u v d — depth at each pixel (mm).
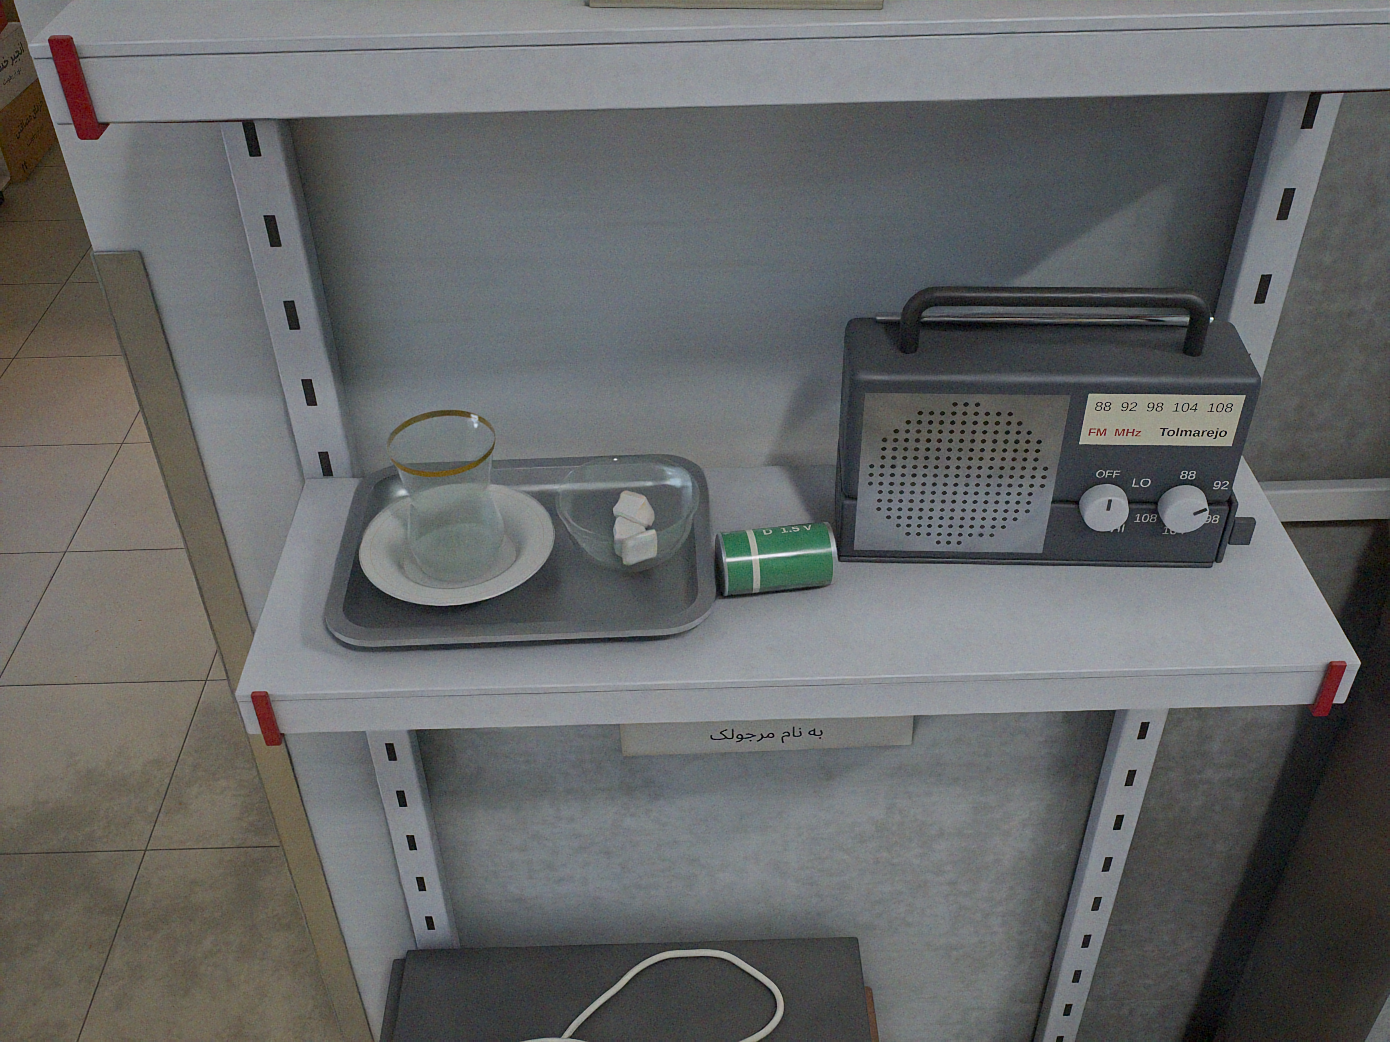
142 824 2347
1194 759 1021
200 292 762
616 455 802
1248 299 756
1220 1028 1180
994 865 1095
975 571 739
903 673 680
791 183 730
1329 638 694
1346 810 947
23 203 4272
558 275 761
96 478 3132
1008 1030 1244
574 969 1080
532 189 729
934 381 673
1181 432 683
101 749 2483
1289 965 1050
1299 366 808
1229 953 1176
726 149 717
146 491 3090
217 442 825
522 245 749
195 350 785
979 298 665
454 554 746
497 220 739
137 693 2593
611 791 1030
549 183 727
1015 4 490
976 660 686
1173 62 490
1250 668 681
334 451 807
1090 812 1056
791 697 687
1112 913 1137
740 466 845
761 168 724
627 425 824
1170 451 691
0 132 4285
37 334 3643
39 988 2102
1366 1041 1268
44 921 2197
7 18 4714
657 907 1120
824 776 1024
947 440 693
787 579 712
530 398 811
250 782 2416
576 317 777
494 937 1140
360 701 682
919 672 680
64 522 3007
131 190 724
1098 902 1094
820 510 783
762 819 1054
